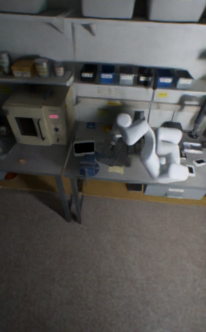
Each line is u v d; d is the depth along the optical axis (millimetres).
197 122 1303
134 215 2035
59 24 1087
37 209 2050
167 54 1239
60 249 1759
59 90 1364
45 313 1424
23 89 1360
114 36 1190
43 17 940
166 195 1342
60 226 1921
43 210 2044
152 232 1904
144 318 1421
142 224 1963
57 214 2015
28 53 1315
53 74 1323
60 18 1006
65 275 1607
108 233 1884
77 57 1306
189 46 1193
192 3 870
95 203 2128
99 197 2187
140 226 1947
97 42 1224
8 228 1887
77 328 1370
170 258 1731
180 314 1445
